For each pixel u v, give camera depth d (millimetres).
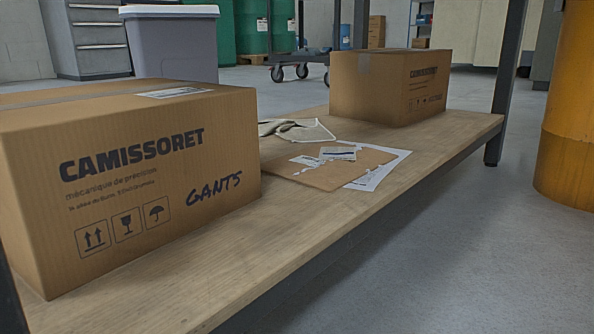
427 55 1208
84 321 405
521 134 1848
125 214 488
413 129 1161
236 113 606
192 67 1749
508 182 1277
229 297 439
